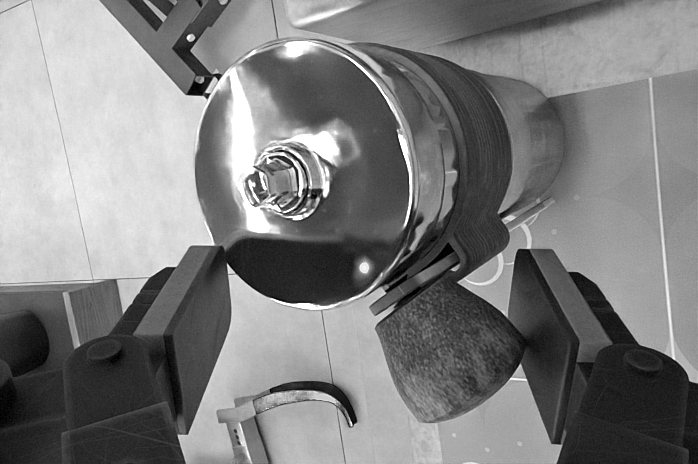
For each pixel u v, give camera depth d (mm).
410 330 114
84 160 1785
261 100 120
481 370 108
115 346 91
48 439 87
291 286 125
